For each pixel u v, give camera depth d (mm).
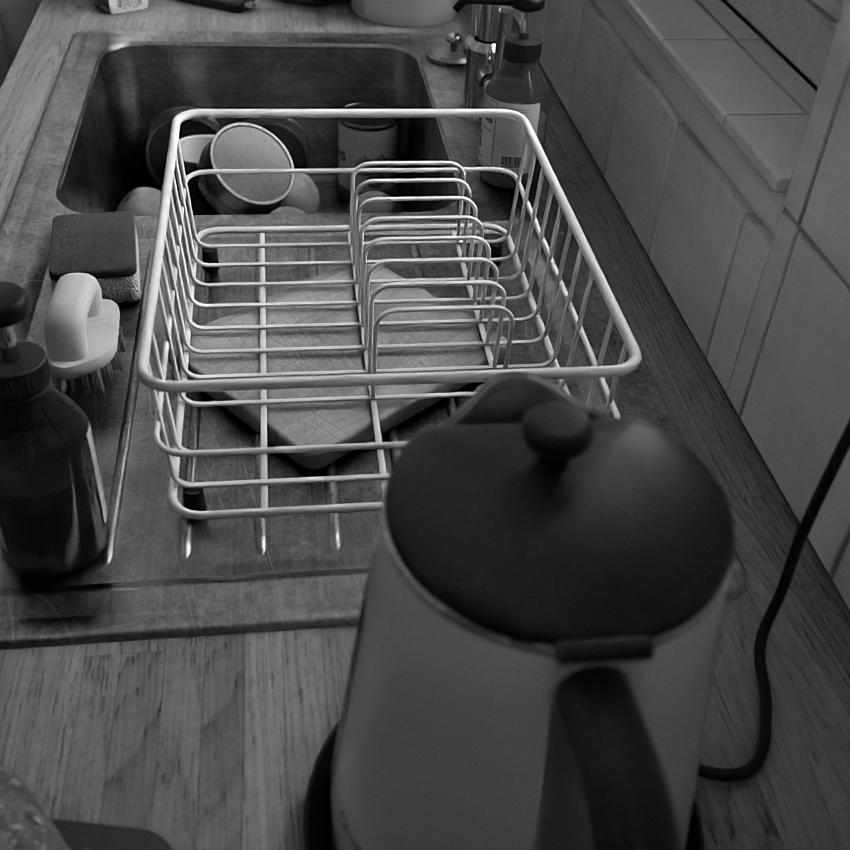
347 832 423
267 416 699
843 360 601
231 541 634
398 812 381
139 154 1320
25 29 1884
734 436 731
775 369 685
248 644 569
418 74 1256
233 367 739
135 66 1267
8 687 541
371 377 559
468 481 350
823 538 632
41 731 522
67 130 1055
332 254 905
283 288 859
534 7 909
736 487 690
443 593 319
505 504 341
